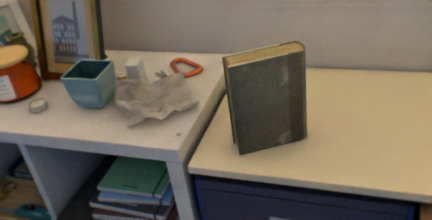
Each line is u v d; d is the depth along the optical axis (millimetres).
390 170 801
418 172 788
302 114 871
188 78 1086
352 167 819
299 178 814
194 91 1033
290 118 867
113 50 1274
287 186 857
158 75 1110
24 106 1077
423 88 995
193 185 951
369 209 808
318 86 1057
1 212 1311
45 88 1139
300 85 833
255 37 1144
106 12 1242
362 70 1090
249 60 796
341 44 1084
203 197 927
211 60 1147
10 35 1197
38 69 1235
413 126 892
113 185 1107
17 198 1352
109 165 1257
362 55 1083
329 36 1082
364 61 1090
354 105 976
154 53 1224
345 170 815
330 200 824
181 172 898
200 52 1220
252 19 1119
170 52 1216
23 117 1036
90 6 1055
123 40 1277
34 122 1012
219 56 1160
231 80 795
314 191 837
